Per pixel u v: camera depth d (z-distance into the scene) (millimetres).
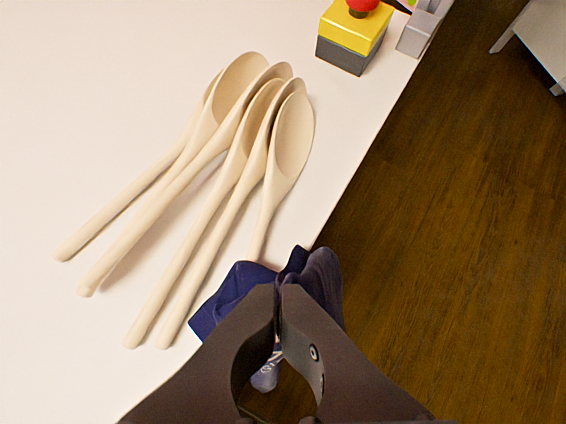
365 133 337
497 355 947
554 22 1174
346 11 332
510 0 1624
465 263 1055
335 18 327
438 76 1387
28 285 259
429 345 948
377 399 81
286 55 376
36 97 334
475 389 908
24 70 347
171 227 285
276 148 286
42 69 349
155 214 255
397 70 375
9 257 267
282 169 289
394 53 386
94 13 387
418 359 932
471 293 1017
